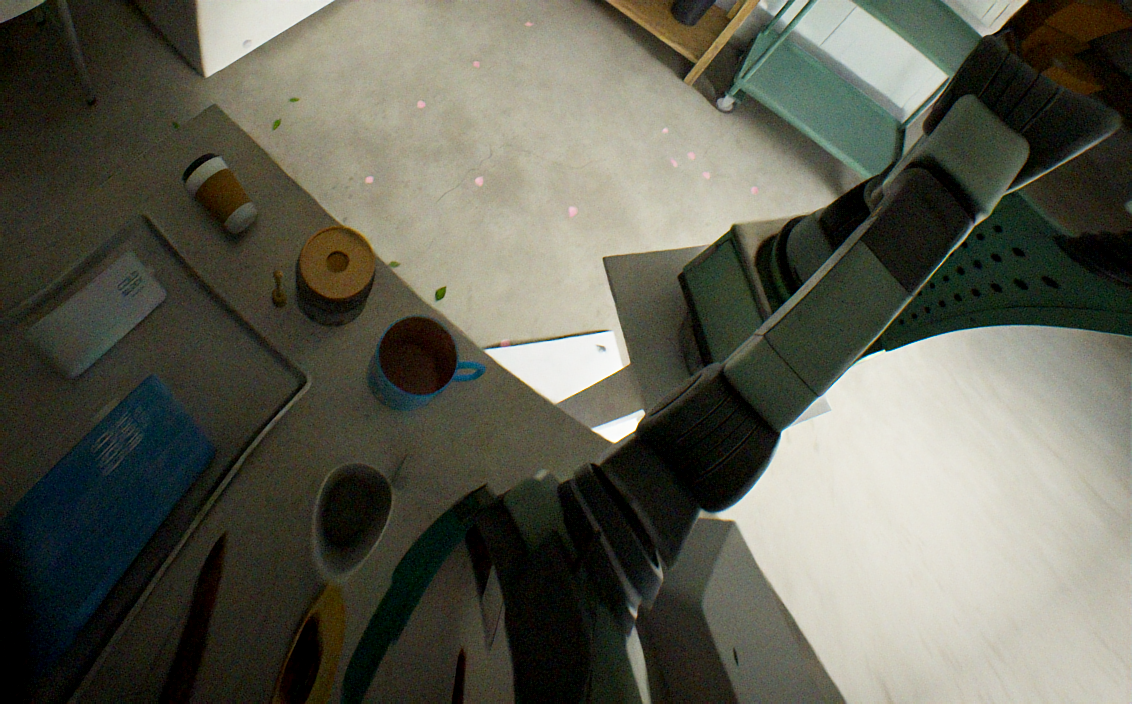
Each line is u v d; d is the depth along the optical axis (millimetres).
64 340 589
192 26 1725
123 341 621
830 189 2440
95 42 1832
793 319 333
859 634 1419
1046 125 355
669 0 2762
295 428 625
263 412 624
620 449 321
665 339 922
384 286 802
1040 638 1599
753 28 2820
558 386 1577
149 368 612
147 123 1725
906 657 1444
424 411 700
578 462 697
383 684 544
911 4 2139
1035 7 4022
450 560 584
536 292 1770
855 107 2545
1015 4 2058
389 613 302
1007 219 611
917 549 1567
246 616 540
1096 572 1752
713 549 558
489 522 303
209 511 560
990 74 383
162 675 528
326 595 544
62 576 523
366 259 718
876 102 2630
